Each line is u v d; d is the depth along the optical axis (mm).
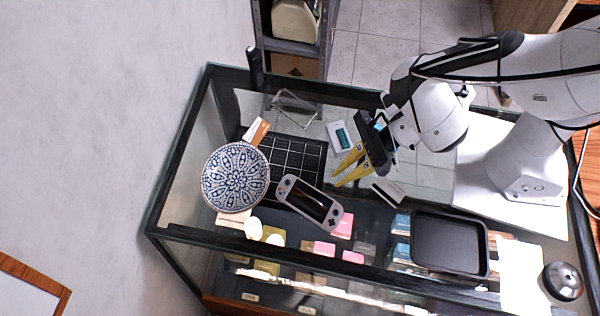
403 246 1196
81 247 805
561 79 494
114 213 909
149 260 1121
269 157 1098
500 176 1014
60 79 684
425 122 715
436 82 661
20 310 654
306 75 2151
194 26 1212
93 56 762
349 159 938
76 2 697
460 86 756
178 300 1393
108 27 796
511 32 569
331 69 2545
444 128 710
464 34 2684
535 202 1002
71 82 712
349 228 1278
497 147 1028
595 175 1064
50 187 695
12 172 611
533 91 539
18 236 640
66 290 751
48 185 689
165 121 1101
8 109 589
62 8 667
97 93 789
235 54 1664
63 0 667
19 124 611
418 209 996
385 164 868
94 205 829
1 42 566
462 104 731
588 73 479
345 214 1302
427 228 992
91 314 872
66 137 718
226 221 1330
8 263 608
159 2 984
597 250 964
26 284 657
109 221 893
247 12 1764
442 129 711
